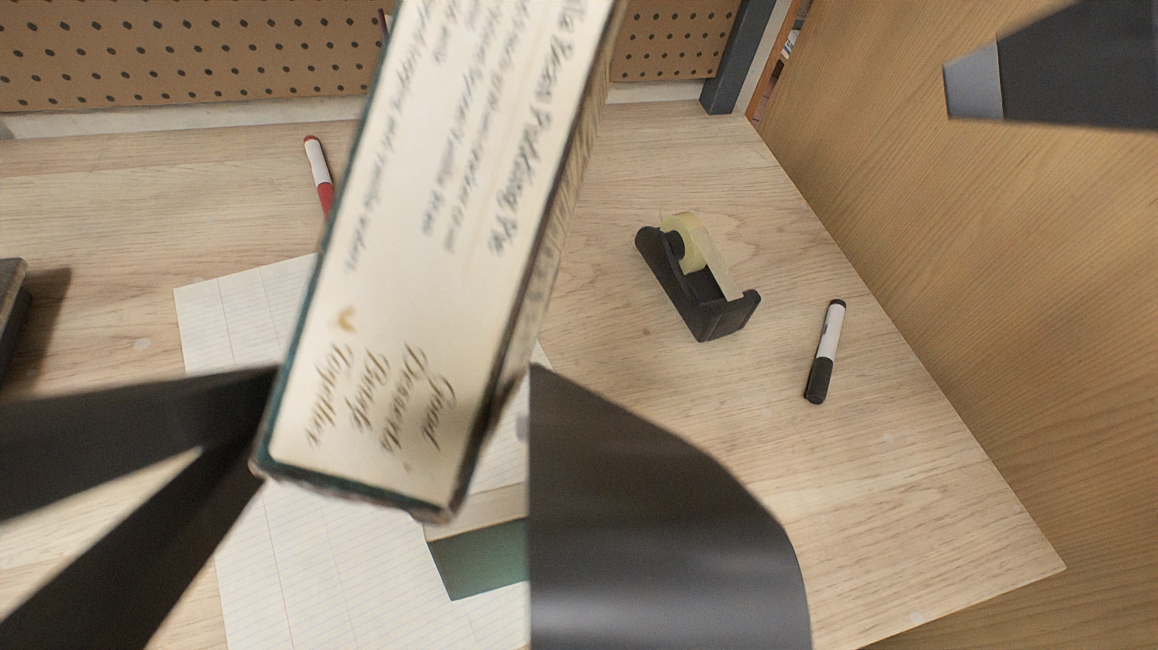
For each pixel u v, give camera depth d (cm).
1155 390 43.5
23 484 5.9
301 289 54.2
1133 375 44.8
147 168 61.0
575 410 7.4
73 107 57.7
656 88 79.9
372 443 8.9
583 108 8.6
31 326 48.6
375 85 8.4
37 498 6.0
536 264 8.9
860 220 71.0
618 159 72.1
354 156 8.4
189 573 8.3
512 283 8.7
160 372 47.6
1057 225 48.8
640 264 61.9
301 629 38.1
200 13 54.0
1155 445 44.0
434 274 8.7
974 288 57.1
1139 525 45.7
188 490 8.7
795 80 79.6
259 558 40.3
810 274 64.3
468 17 8.4
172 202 58.6
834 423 53.1
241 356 49.3
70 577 7.5
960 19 54.9
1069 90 6.3
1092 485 48.8
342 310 8.6
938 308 61.6
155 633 7.8
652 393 52.5
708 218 67.7
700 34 71.1
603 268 60.8
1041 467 52.9
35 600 7.2
